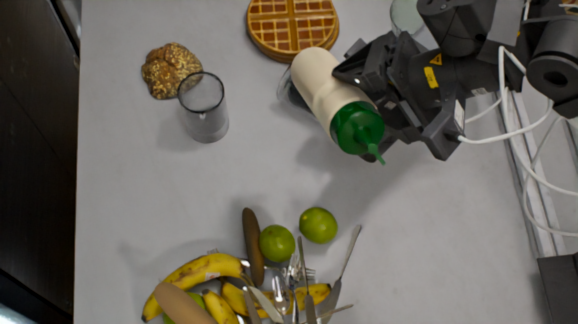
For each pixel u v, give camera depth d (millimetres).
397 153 1185
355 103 742
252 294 1015
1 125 1338
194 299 1006
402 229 1126
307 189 1155
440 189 1157
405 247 1113
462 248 1113
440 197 1151
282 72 1253
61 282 1643
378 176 1166
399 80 693
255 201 1144
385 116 785
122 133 1196
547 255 1067
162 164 1172
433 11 623
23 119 1474
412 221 1132
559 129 1209
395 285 1086
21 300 1204
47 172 1612
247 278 1040
